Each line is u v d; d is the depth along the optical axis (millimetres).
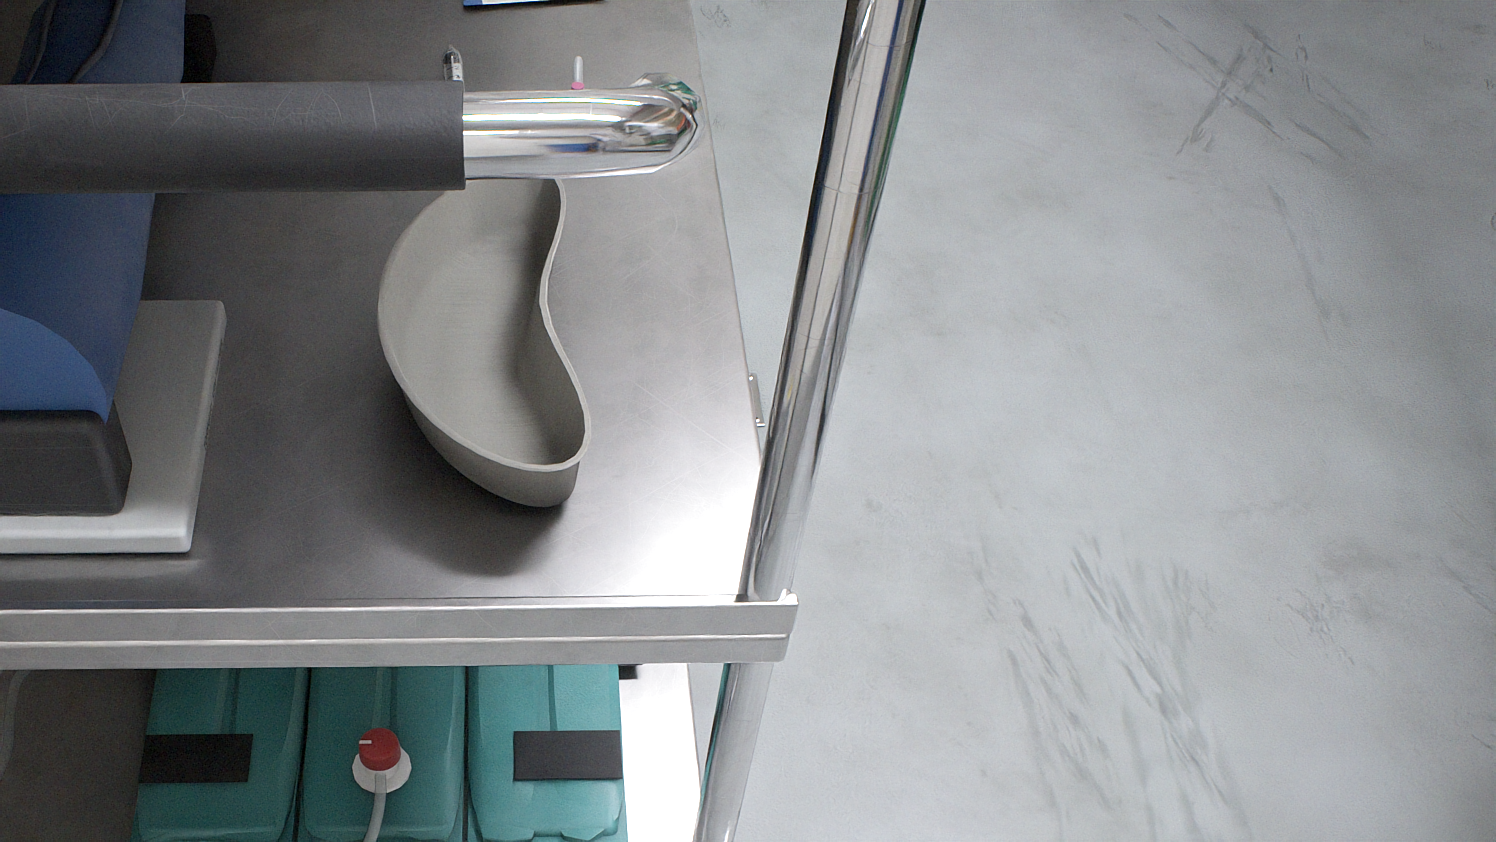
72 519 705
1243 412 1463
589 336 806
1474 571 1331
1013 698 1254
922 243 1638
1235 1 1939
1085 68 1847
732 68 1862
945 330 1548
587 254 850
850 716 1245
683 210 874
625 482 738
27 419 661
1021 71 1846
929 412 1472
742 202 1691
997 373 1505
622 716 1024
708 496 730
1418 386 1482
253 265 849
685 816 973
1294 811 1181
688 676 1045
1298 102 1793
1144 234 1640
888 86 463
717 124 1787
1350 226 1643
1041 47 1879
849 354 1528
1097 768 1209
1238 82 1822
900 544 1364
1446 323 1540
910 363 1517
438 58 980
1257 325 1543
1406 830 1168
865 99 467
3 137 396
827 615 1314
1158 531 1368
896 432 1455
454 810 955
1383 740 1221
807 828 1178
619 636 678
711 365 790
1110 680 1264
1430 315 1548
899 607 1318
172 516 705
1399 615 1302
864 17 449
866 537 1371
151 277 843
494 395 777
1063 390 1487
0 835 973
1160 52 1867
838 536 1372
